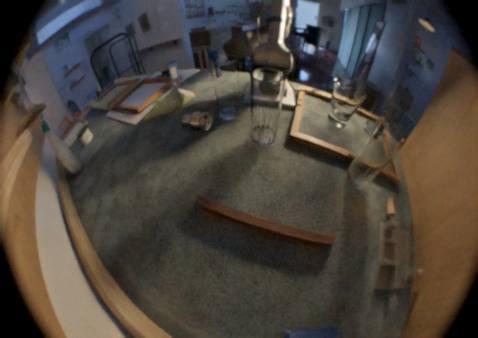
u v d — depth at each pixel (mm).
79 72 1512
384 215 219
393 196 240
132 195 264
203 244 218
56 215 143
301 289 173
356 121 396
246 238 224
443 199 104
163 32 1767
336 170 290
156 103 462
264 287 180
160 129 381
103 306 99
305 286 174
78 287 79
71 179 286
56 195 192
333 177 281
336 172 287
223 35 2613
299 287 175
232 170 297
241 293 175
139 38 1908
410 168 265
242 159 311
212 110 415
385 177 267
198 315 152
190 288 177
